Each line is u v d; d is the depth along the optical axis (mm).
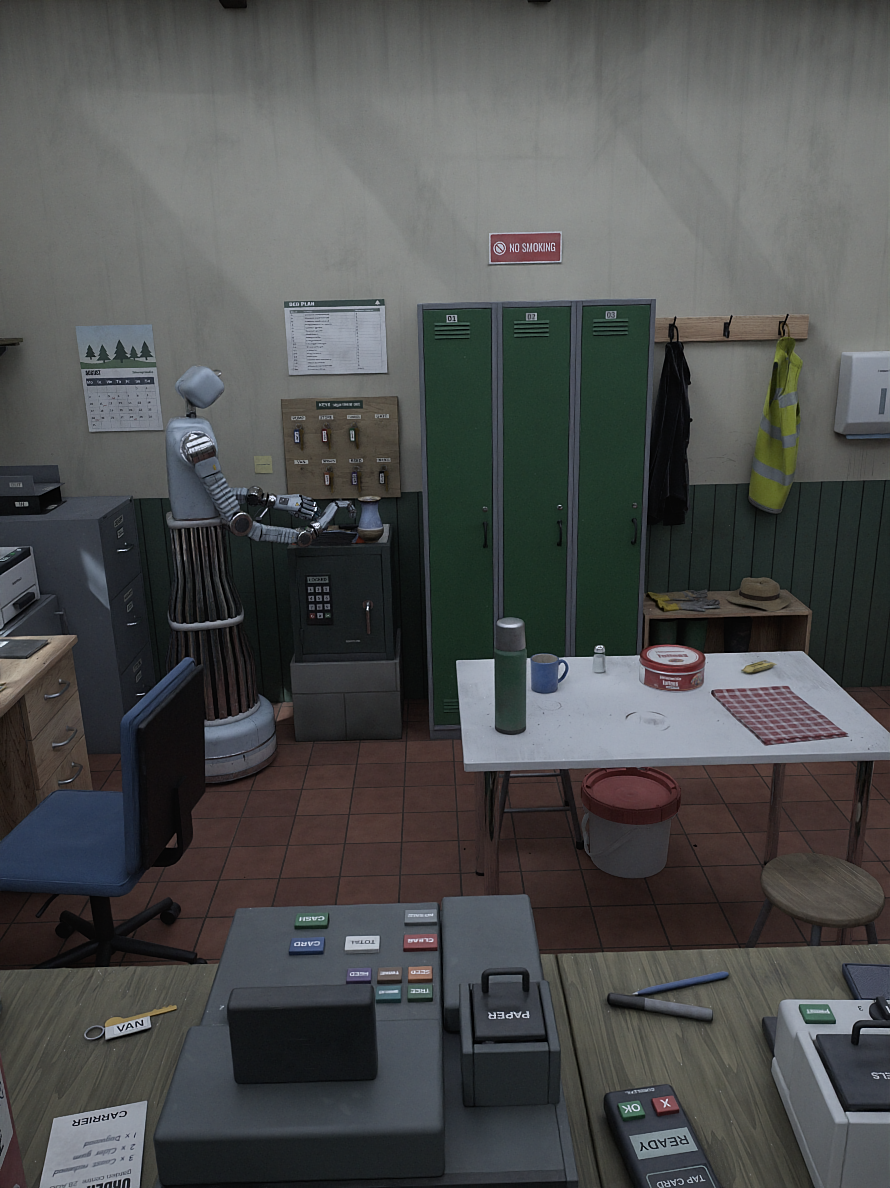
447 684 4046
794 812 3493
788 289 4024
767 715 2563
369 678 4054
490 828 2466
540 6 3695
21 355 4052
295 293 3996
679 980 1318
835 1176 959
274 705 4518
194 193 3874
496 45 3733
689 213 3928
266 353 4067
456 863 3227
